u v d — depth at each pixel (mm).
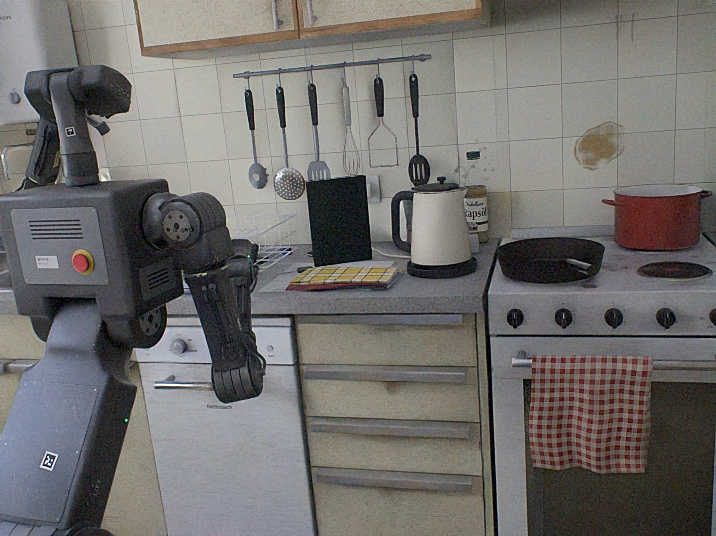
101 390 1252
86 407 1246
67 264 1284
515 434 1635
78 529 1179
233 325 1310
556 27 1945
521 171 2067
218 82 2230
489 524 1744
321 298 1658
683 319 1481
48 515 1181
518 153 2056
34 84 1285
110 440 1258
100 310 1287
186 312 1760
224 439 1863
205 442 1881
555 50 1961
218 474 1897
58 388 1283
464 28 1921
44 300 1329
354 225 1960
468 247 1760
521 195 2085
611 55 1929
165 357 1839
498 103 2035
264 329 1745
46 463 1224
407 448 1747
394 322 1634
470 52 2018
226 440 1862
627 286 1531
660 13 1874
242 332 1363
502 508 1692
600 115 1975
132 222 1257
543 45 1965
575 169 2028
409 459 1754
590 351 1541
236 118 2246
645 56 1909
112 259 1247
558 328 1552
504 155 2068
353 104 2141
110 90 1296
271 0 1758
